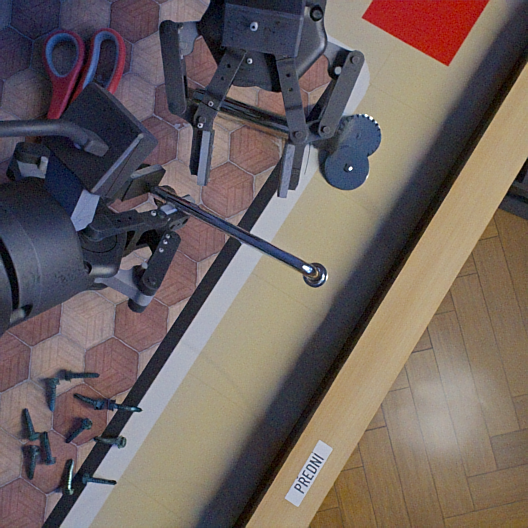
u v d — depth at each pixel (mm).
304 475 477
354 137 547
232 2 325
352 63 413
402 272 499
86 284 368
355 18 579
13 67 578
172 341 538
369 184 554
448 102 563
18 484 522
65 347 538
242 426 525
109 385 533
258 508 475
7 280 308
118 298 544
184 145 563
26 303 328
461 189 508
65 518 519
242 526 500
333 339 534
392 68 570
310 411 529
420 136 559
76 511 519
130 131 322
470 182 509
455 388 1186
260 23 327
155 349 536
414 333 492
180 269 546
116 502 519
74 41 569
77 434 523
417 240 520
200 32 415
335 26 578
